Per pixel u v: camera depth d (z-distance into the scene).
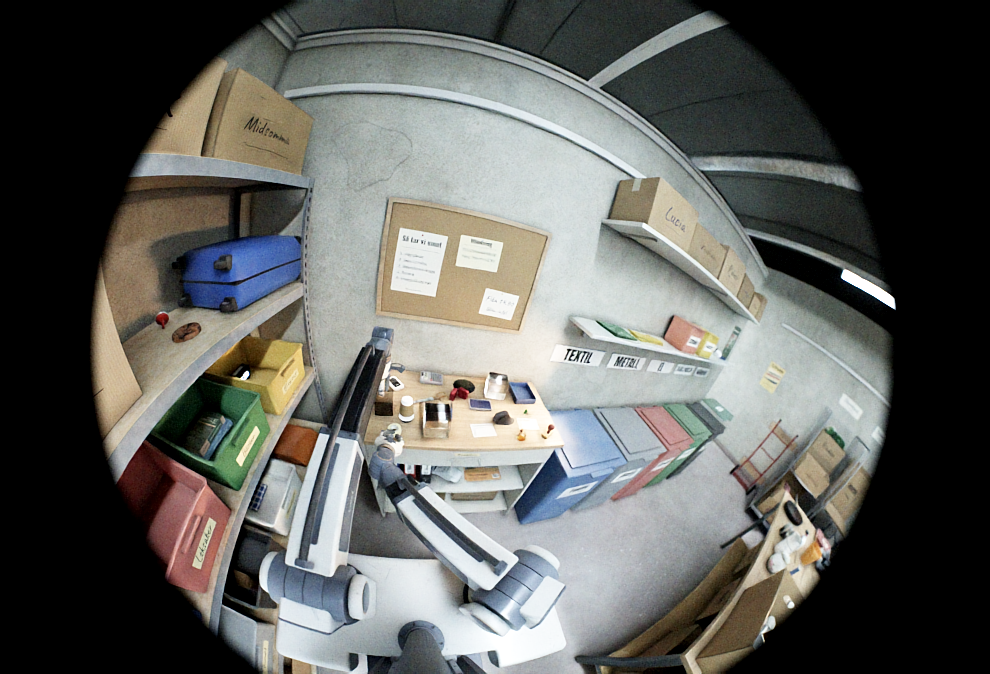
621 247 1.086
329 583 0.166
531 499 1.288
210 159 0.141
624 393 1.716
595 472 1.024
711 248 0.867
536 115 0.694
